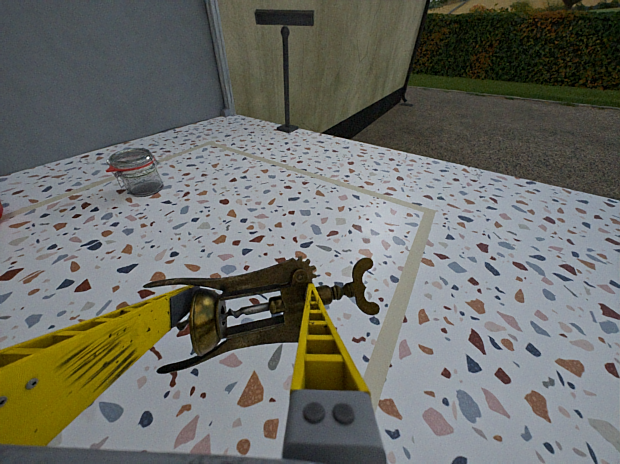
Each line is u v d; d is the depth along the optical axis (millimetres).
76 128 600
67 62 547
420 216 441
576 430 200
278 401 211
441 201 485
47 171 543
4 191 472
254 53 1129
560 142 2919
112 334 91
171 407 205
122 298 288
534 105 4708
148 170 447
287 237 385
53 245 357
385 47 2743
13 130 512
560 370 237
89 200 454
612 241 398
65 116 575
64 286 300
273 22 640
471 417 205
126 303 283
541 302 299
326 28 1575
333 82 1930
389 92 3642
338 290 162
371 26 2194
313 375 64
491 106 4524
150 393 213
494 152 2588
